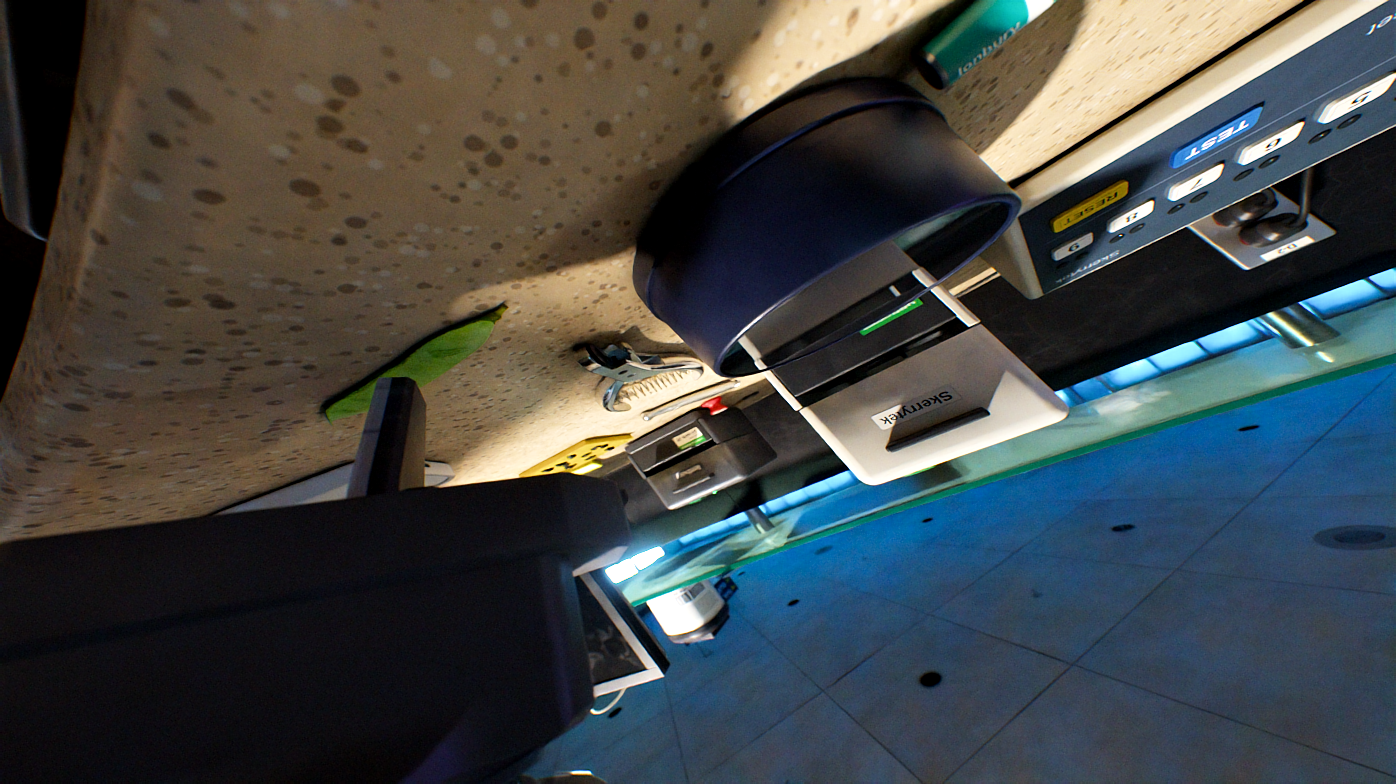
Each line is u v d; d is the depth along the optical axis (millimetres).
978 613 3494
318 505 85
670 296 145
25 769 55
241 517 80
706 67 92
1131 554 3358
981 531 5013
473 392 201
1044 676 2588
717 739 3403
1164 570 3020
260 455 170
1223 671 2133
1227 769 1736
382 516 86
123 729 59
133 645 65
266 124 68
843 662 3666
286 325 110
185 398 120
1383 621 2027
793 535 746
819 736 2936
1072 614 2999
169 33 57
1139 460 4986
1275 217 433
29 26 110
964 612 3593
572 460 475
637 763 3566
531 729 70
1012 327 599
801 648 4218
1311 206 443
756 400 774
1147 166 239
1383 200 418
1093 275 546
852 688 3277
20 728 57
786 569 6909
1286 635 2170
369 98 71
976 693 2693
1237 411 5105
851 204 105
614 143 101
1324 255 445
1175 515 3605
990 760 2221
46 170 138
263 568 75
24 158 132
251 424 147
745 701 3750
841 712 3072
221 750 60
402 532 85
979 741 2356
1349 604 2181
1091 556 3568
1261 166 262
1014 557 4105
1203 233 485
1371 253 428
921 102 118
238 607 71
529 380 217
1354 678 1850
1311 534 2743
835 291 131
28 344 107
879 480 270
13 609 63
